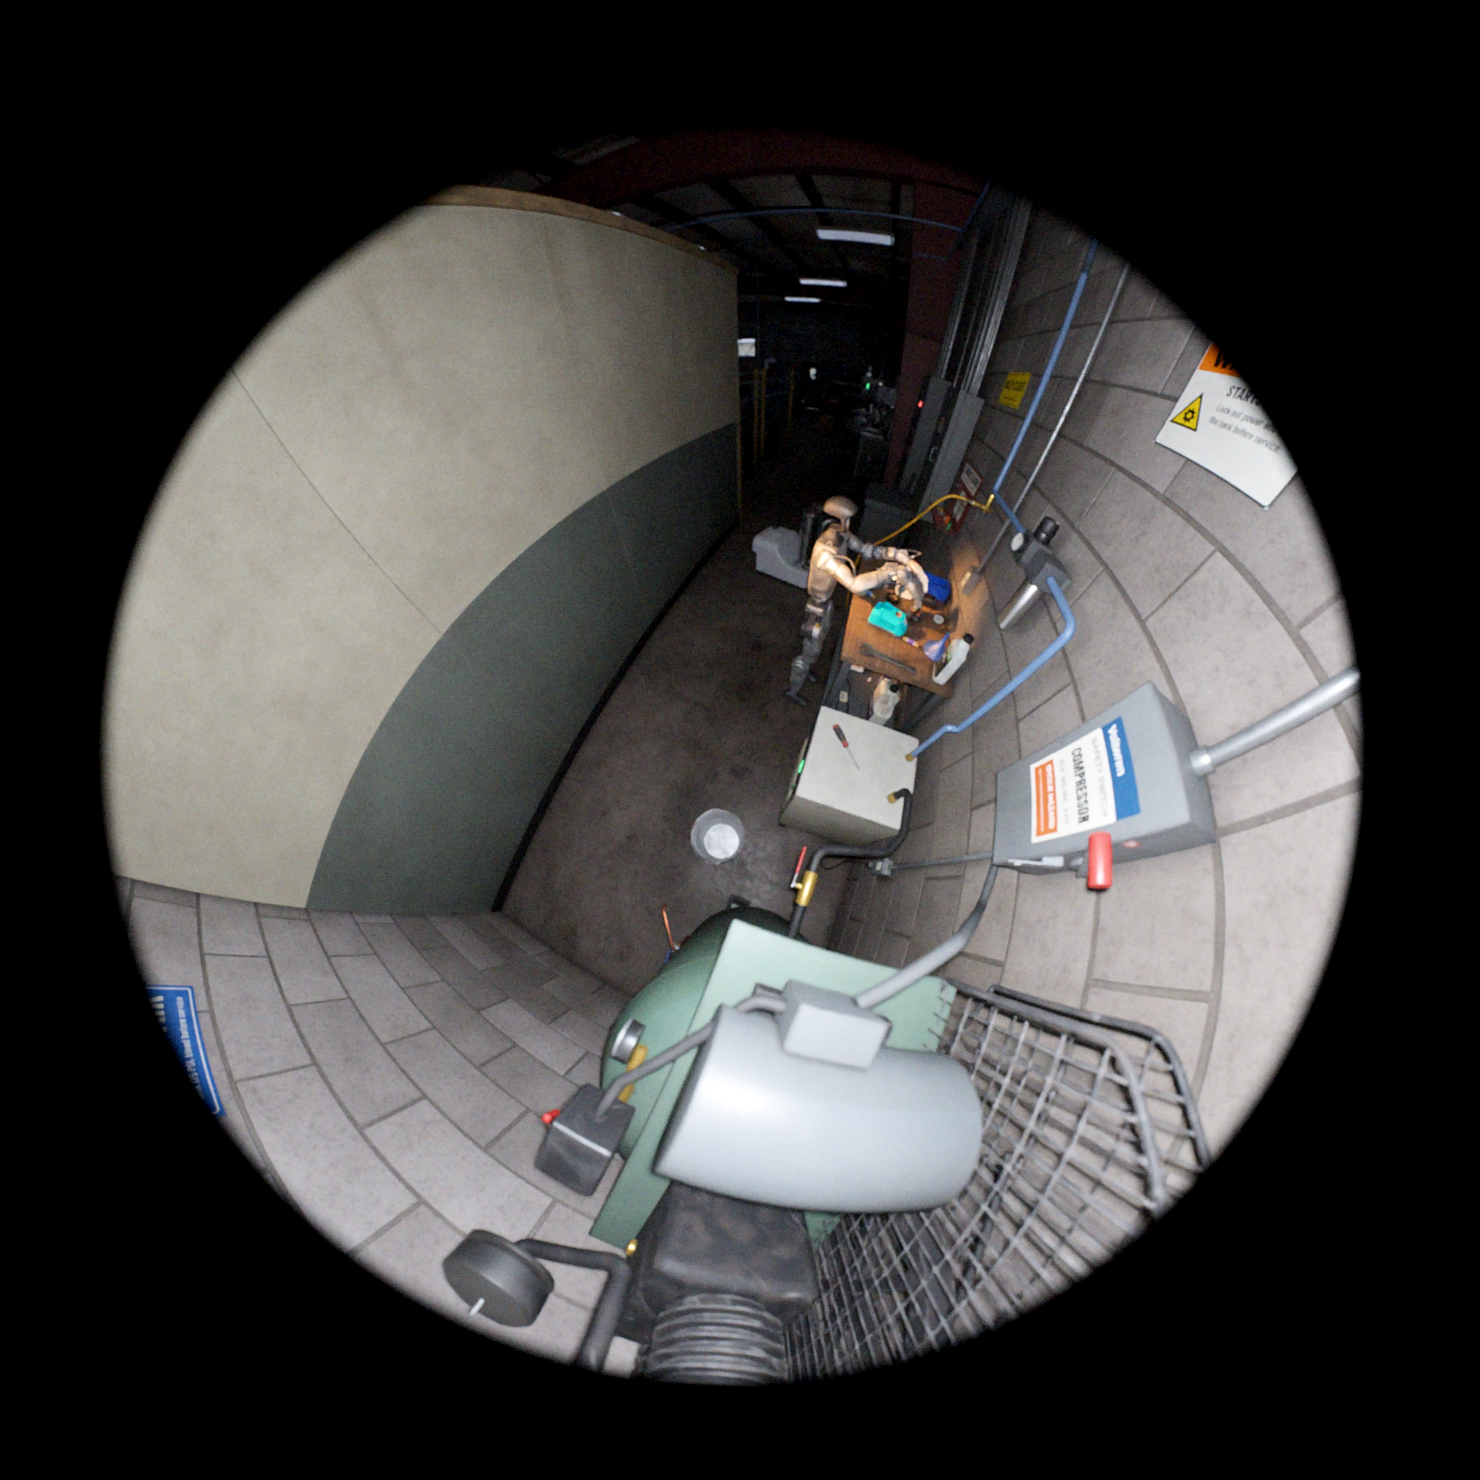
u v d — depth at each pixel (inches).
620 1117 8.46
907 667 42.29
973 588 38.26
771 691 83.57
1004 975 15.19
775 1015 10.09
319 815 19.67
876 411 98.82
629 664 88.41
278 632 11.01
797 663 68.24
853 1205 3.29
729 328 46.64
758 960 13.84
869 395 150.39
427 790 37.73
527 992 37.53
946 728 33.98
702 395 58.48
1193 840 4.78
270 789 12.73
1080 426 10.25
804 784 43.06
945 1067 7.01
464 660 38.83
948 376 48.89
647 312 26.69
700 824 61.59
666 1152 4.79
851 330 190.30
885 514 84.22
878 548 46.35
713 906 61.63
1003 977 15.18
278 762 13.68
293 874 15.25
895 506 79.99
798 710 80.79
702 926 41.27
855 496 143.12
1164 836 5.95
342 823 23.22
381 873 29.87
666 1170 4.39
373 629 22.89
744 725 79.41
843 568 40.95
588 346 25.06
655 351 36.26
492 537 34.32
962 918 23.34
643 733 79.47
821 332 206.37
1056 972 11.00
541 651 54.82
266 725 11.72
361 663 22.68
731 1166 4.35
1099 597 13.70
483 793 50.38
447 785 41.67
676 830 68.76
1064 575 17.15
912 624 46.78
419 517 22.26
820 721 47.19
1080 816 10.97
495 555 36.42
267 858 11.78
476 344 12.30
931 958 9.87
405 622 27.04
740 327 223.88
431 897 40.30
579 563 54.66
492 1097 15.32
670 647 91.78
